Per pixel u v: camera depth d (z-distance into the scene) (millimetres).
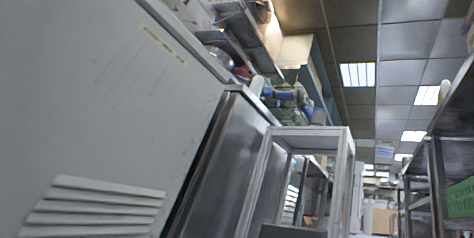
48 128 379
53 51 382
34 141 364
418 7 2158
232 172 865
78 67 415
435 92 3425
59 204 392
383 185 9205
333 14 2339
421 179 1942
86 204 430
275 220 1148
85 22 423
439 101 1069
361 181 5846
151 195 552
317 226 2345
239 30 1680
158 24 563
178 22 614
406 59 2846
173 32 607
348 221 1057
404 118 4362
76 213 418
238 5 1457
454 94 750
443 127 1047
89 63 431
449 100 787
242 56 1517
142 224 540
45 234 375
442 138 1134
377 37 2560
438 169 967
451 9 2140
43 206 372
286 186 1229
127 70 497
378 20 2339
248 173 976
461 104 846
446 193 902
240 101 901
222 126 816
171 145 610
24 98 352
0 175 332
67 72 400
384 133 5181
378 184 9882
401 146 5877
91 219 437
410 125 4626
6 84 335
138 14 516
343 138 954
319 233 836
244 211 890
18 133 348
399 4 2151
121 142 490
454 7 2117
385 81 3319
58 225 394
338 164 893
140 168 531
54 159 388
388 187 9111
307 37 2577
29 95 357
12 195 344
